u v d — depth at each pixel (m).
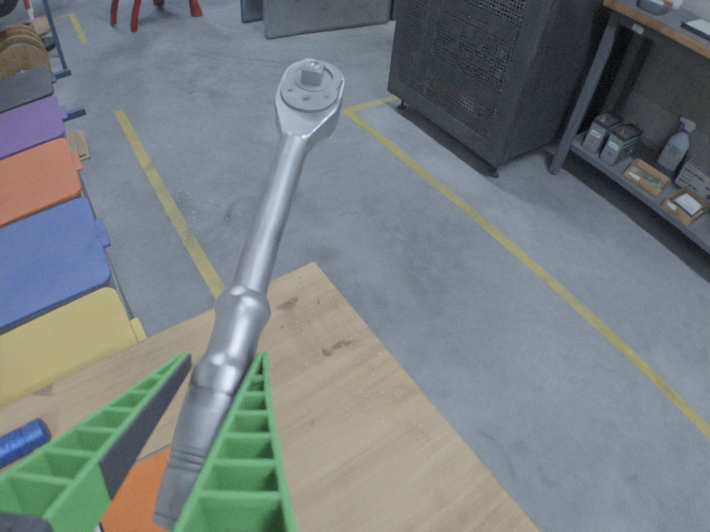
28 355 0.729
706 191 1.777
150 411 0.139
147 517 0.342
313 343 0.479
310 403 0.433
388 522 0.363
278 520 0.097
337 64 2.741
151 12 3.324
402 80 2.197
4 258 0.873
